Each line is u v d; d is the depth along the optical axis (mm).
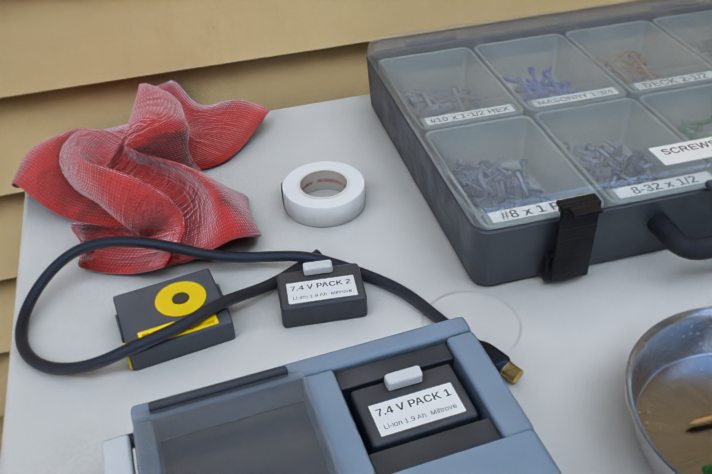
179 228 568
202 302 518
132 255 577
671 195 533
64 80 709
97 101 742
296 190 613
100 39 701
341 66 790
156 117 594
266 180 659
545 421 455
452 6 774
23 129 736
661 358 464
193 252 548
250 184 655
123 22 699
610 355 493
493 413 392
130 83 742
